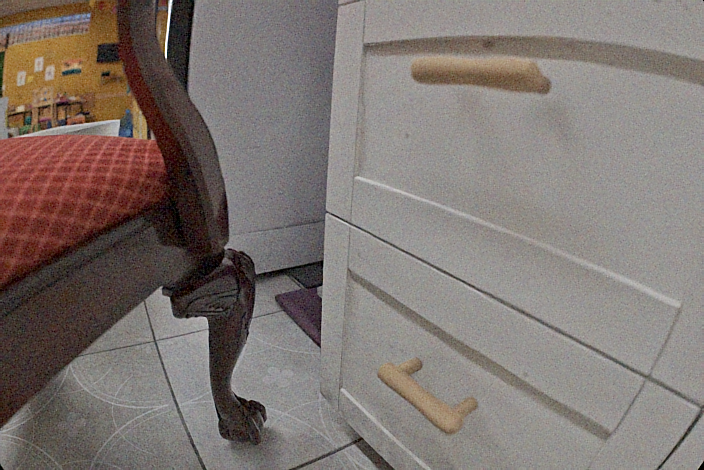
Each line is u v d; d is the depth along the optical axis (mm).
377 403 453
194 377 692
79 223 212
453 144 302
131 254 268
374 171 393
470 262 299
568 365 228
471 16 251
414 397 312
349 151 414
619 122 182
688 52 123
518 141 250
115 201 250
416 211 343
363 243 418
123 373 653
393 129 359
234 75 861
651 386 169
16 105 4974
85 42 5565
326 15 942
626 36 156
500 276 275
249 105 913
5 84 4639
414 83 325
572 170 218
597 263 211
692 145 141
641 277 183
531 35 214
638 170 177
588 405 212
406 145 348
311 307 960
